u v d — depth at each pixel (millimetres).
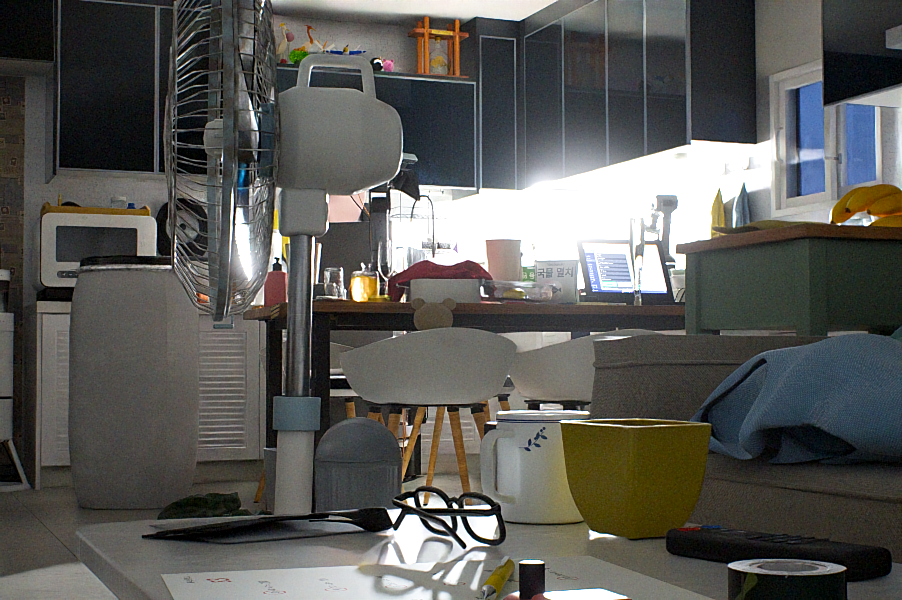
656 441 1063
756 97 5968
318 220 1595
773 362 1574
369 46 7447
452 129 7236
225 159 1398
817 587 564
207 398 6465
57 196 6809
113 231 6738
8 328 6198
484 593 783
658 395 1786
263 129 1572
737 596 578
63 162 6496
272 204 1468
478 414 4204
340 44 7386
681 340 1809
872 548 880
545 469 1182
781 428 1587
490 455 1172
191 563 960
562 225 7663
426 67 7235
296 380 1591
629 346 1797
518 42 7400
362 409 5969
